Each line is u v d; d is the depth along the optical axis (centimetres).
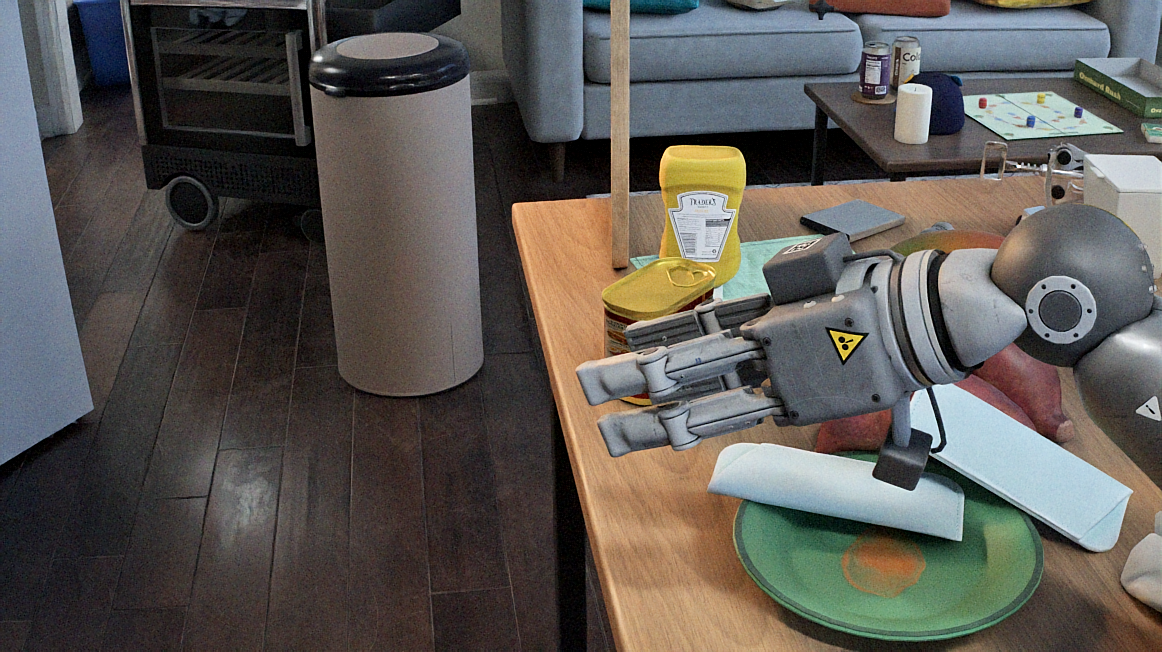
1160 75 290.7
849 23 342.2
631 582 78.7
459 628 187.7
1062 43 349.5
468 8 408.2
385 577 198.6
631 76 337.4
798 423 59.4
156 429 238.4
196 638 184.6
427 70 221.9
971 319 53.9
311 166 306.2
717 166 104.9
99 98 441.6
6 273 216.1
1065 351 52.7
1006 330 53.1
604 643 184.5
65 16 397.1
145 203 345.8
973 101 277.5
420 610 191.4
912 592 76.4
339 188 231.7
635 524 84.1
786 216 132.1
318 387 252.9
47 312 226.5
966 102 276.7
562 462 144.4
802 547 80.8
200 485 221.5
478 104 421.0
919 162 243.3
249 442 234.4
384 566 201.1
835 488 82.4
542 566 201.2
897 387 56.9
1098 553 79.9
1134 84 293.6
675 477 89.1
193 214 324.7
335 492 219.8
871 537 81.6
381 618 189.6
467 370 253.9
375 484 222.1
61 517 211.9
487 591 195.6
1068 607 75.2
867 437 86.1
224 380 255.6
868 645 72.9
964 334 54.4
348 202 231.9
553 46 329.0
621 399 98.8
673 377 61.7
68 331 232.1
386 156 225.9
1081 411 96.2
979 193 138.2
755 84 345.2
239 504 216.3
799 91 347.8
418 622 188.8
